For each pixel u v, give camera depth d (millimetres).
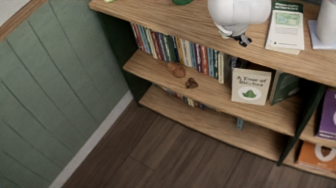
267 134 1229
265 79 907
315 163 993
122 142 1399
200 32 830
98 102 1344
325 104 892
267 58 710
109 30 1159
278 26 761
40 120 1019
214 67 1117
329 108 874
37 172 1036
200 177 1183
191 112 1415
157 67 1270
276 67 698
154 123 1471
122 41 1257
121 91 1503
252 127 1278
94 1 1054
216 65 1101
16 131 909
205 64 1139
